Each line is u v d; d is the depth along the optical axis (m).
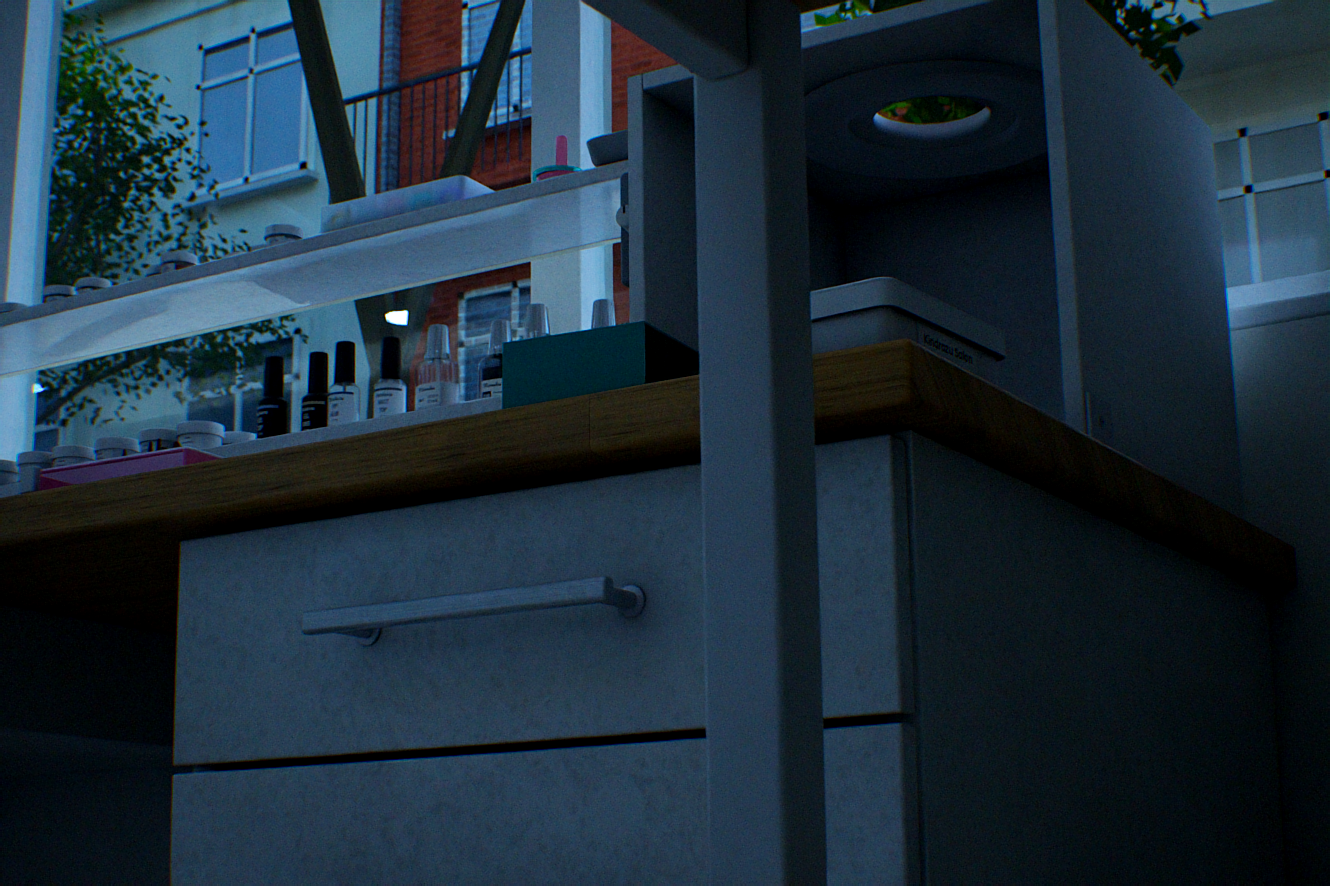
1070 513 1.131
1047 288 1.530
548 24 1.991
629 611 1.009
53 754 1.725
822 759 0.592
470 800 1.038
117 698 1.501
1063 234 1.214
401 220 1.758
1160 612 1.236
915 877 0.916
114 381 16.948
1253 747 1.361
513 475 1.059
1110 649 1.155
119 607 1.444
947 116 6.963
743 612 0.589
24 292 2.360
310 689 1.107
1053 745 1.066
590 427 1.016
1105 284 1.248
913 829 0.921
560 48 1.978
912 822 0.921
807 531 0.603
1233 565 1.340
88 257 19.110
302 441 1.768
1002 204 1.563
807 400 0.615
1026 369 1.526
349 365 1.797
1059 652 1.090
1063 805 1.067
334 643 1.104
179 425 1.861
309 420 1.812
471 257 1.829
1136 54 1.368
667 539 1.008
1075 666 1.107
